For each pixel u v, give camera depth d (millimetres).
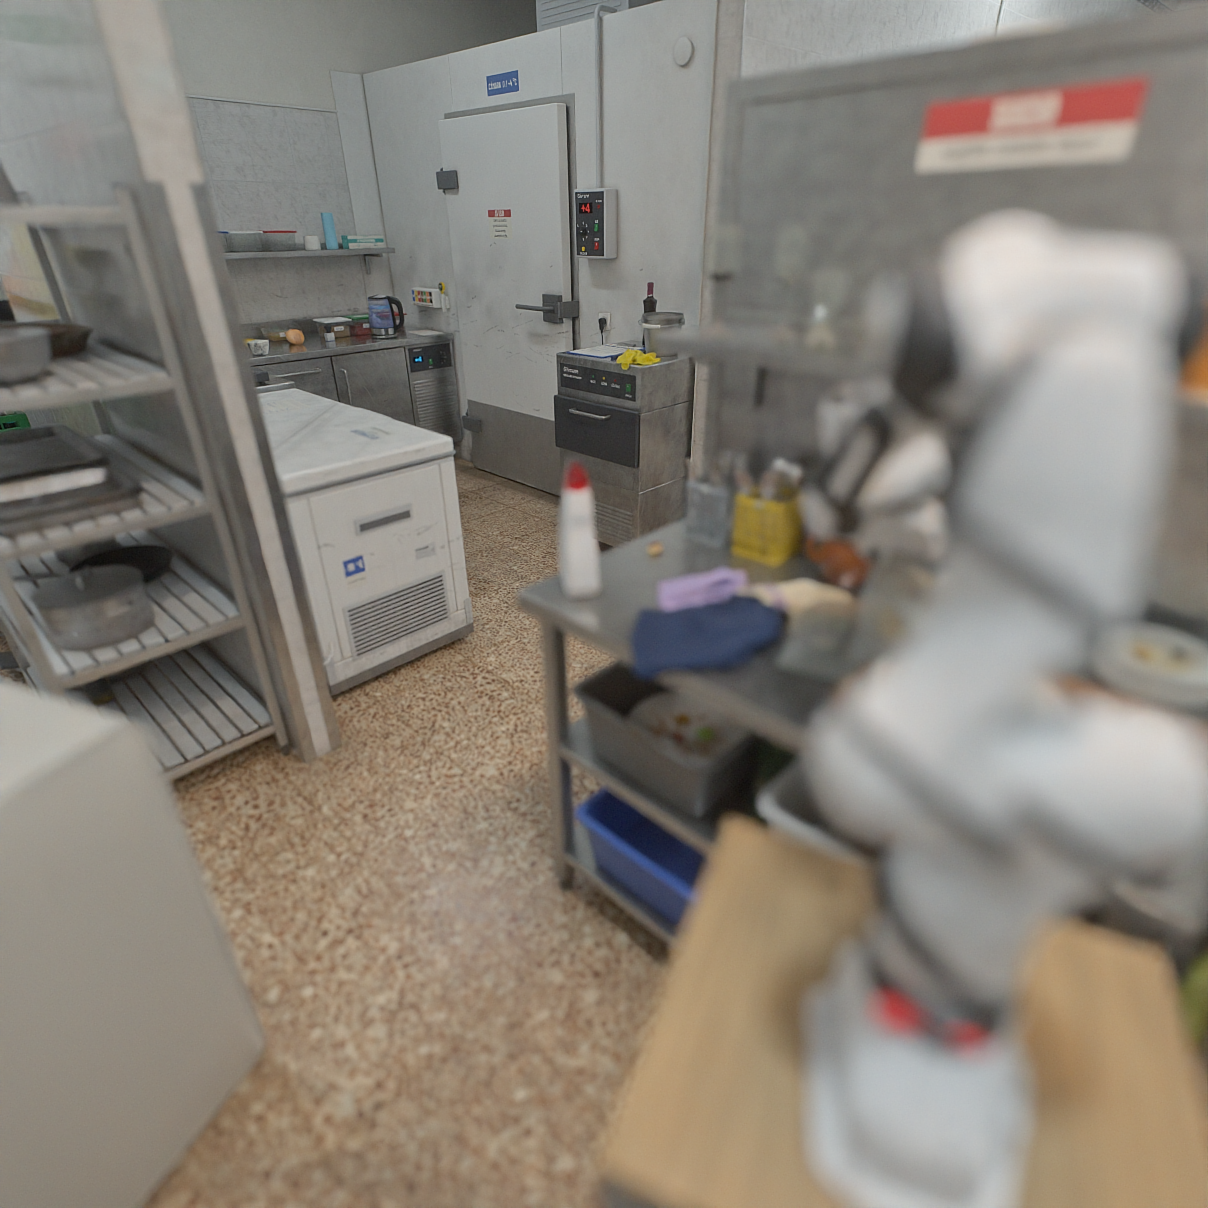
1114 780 465
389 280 5027
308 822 2072
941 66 1154
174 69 1505
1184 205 1021
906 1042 584
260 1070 1477
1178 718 1006
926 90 1183
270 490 1922
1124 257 481
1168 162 1017
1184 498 1133
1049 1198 580
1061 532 431
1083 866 485
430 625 2761
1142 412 420
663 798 1445
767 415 1595
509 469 4708
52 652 1901
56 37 1583
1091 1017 706
